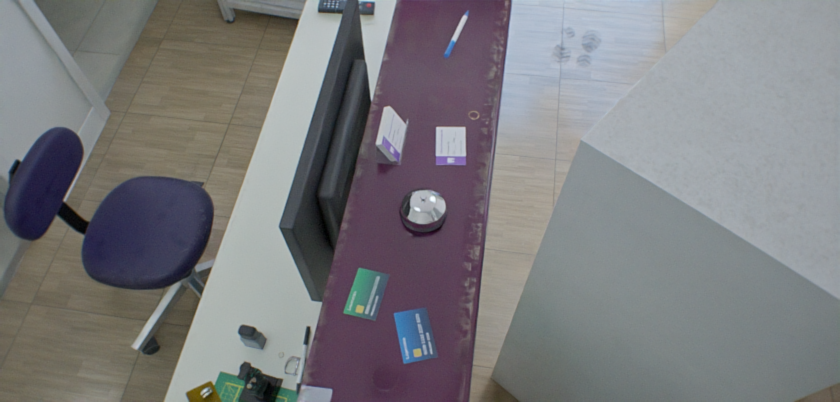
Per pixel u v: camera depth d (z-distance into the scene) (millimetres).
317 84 1665
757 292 812
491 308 2127
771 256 749
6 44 1999
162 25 2871
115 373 2038
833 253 749
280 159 1540
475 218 1075
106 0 2968
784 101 871
